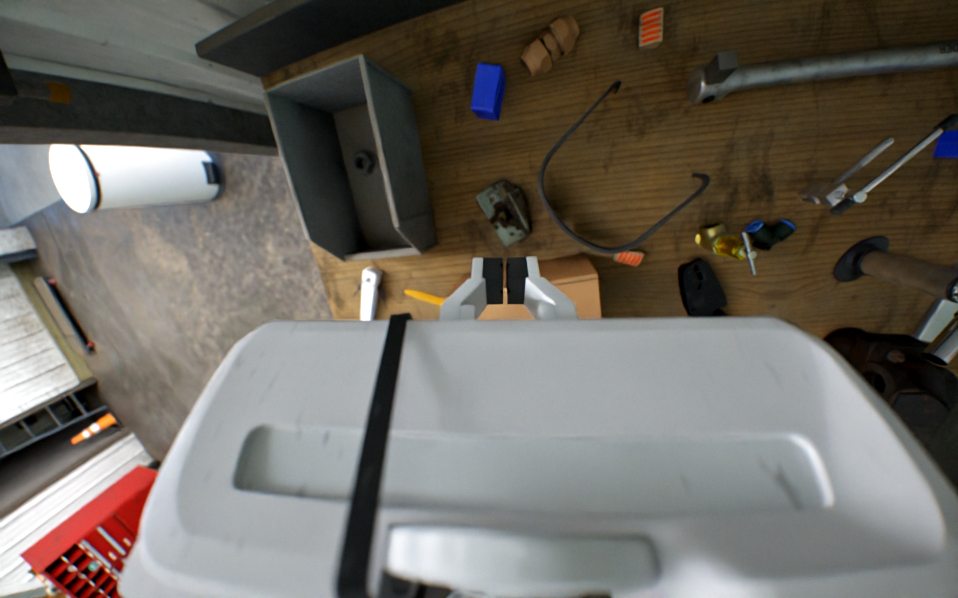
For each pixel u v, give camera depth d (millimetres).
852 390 62
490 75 316
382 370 77
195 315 2057
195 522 56
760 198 337
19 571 2270
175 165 1307
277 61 390
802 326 379
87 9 270
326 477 64
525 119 368
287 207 1500
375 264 506
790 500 53
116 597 2589
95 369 2982
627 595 64
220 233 1686
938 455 1159
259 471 66
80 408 3034
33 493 2454
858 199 256
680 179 352
